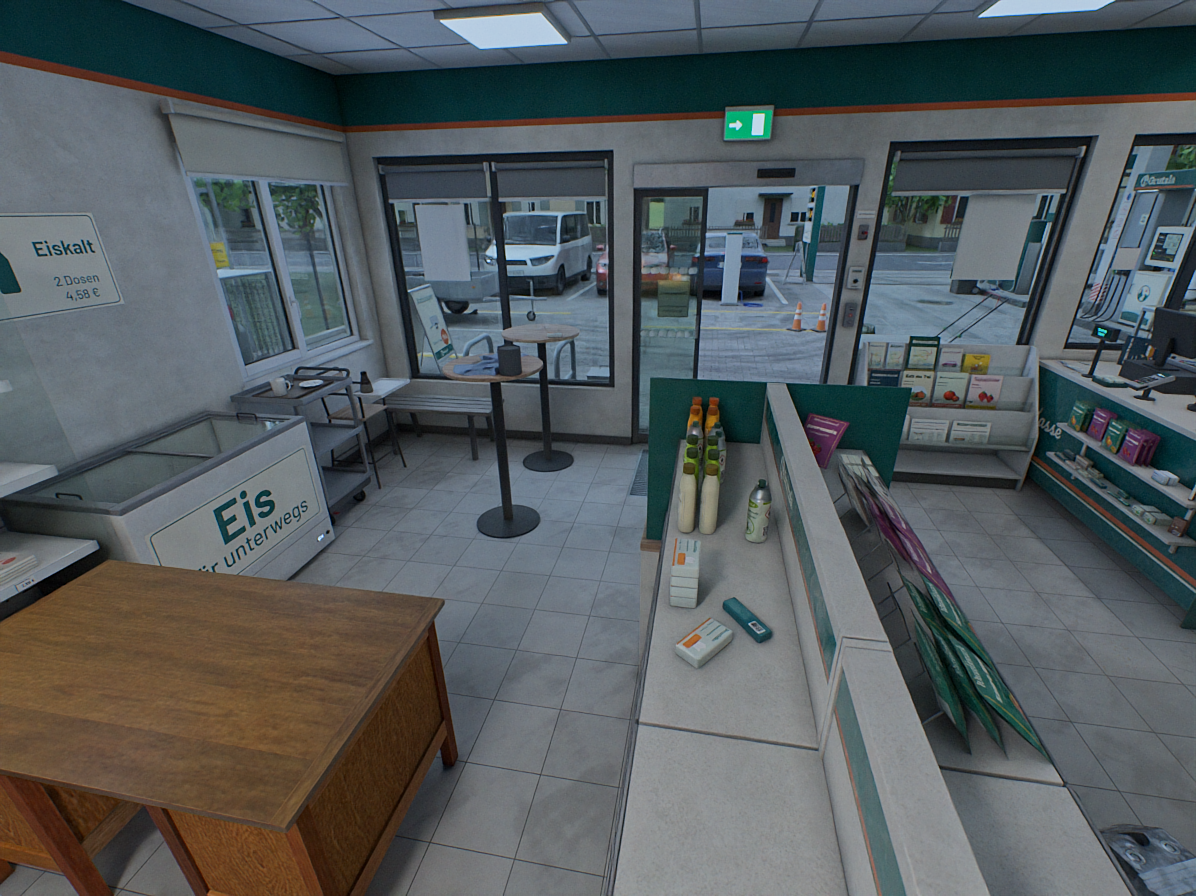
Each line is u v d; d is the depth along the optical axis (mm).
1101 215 3650
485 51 3577
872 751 592
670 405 1904
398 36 3252
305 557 3234
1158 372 3337
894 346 4179
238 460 2719
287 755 1321
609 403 4824
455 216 4490
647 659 992
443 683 1966
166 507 2365
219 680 1535
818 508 1052
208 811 1199
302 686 1513
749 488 1597
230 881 1457
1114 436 3094
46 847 1554
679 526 1385
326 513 3393
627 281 4371
